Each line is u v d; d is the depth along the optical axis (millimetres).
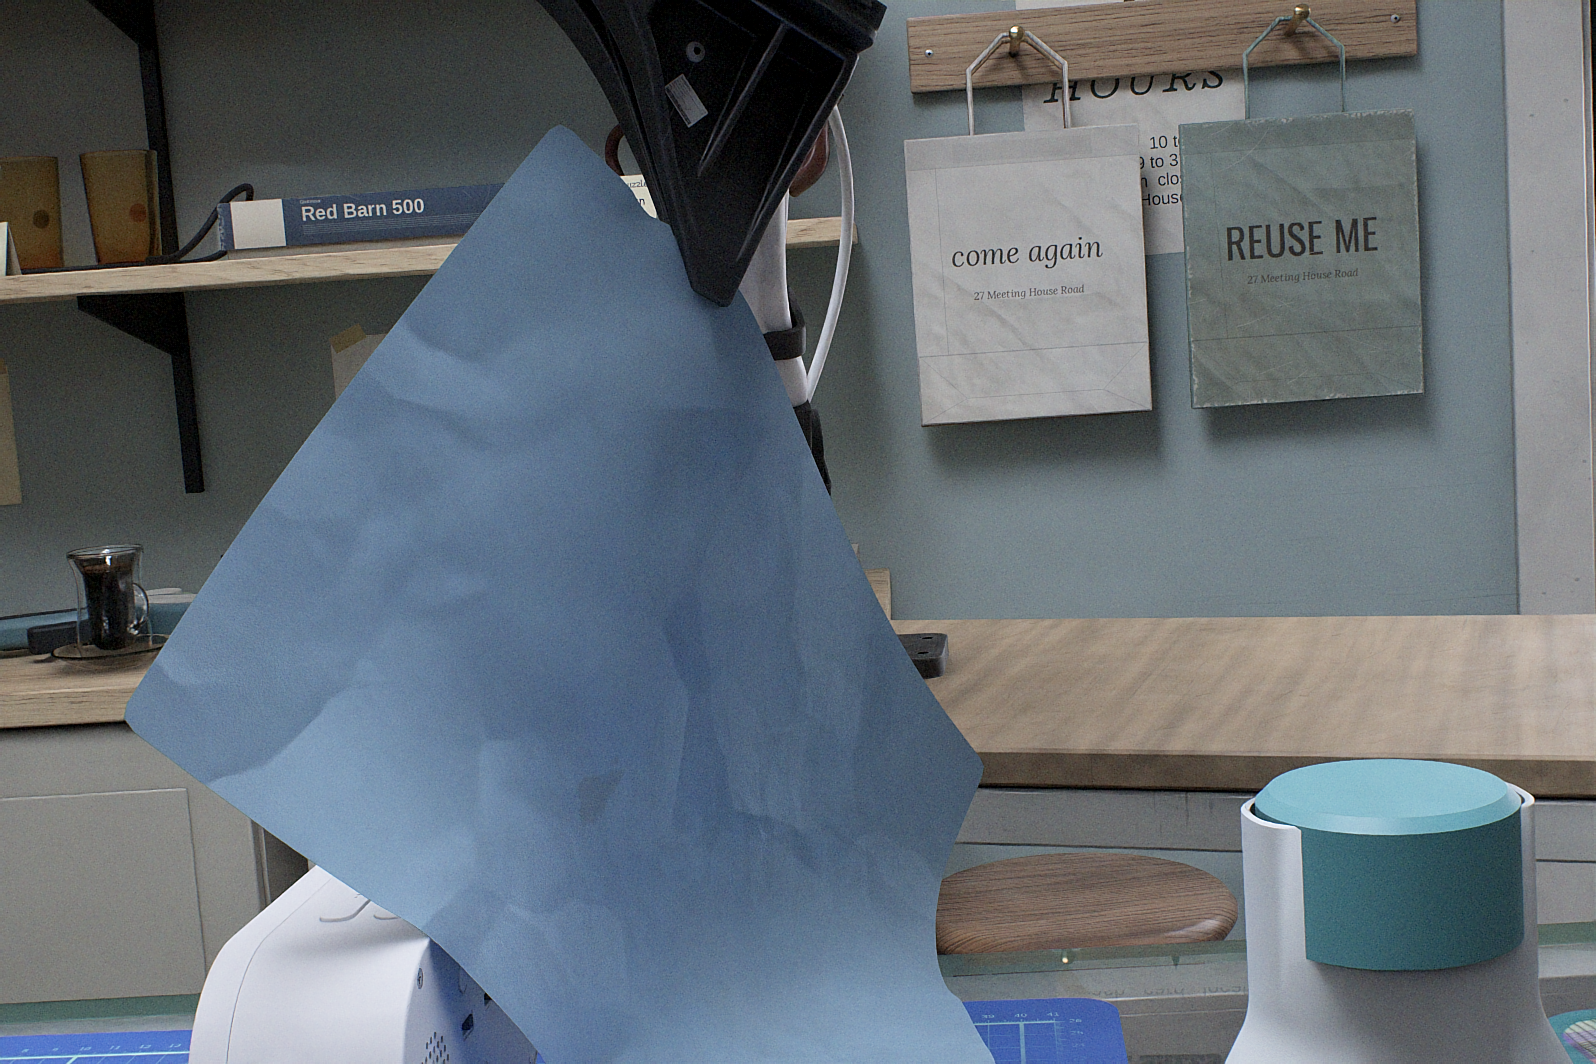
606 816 576
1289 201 1962
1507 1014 238
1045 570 2062
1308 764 804
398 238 1799
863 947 673
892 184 2021
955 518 2060
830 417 2053
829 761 676
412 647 530
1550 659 943
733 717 626
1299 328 1976
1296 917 236
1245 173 1960
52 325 2078
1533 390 2004
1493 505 2033
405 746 522
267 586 505
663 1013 595
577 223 576
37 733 1716
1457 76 1984
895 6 2000
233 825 1718
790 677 652
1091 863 1981
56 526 2104
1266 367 1982
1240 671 965
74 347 2080
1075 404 1977
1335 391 1982
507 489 555
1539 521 2019
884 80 2009
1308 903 235
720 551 609
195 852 1723
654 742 592
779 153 599
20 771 1721
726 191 591
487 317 558
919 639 1049
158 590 1977
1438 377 2020
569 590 565
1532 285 1991
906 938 690
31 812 1721
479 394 553
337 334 2066
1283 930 237
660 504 586
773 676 643
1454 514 2036
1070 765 836
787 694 652
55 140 2054
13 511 2104
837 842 680
